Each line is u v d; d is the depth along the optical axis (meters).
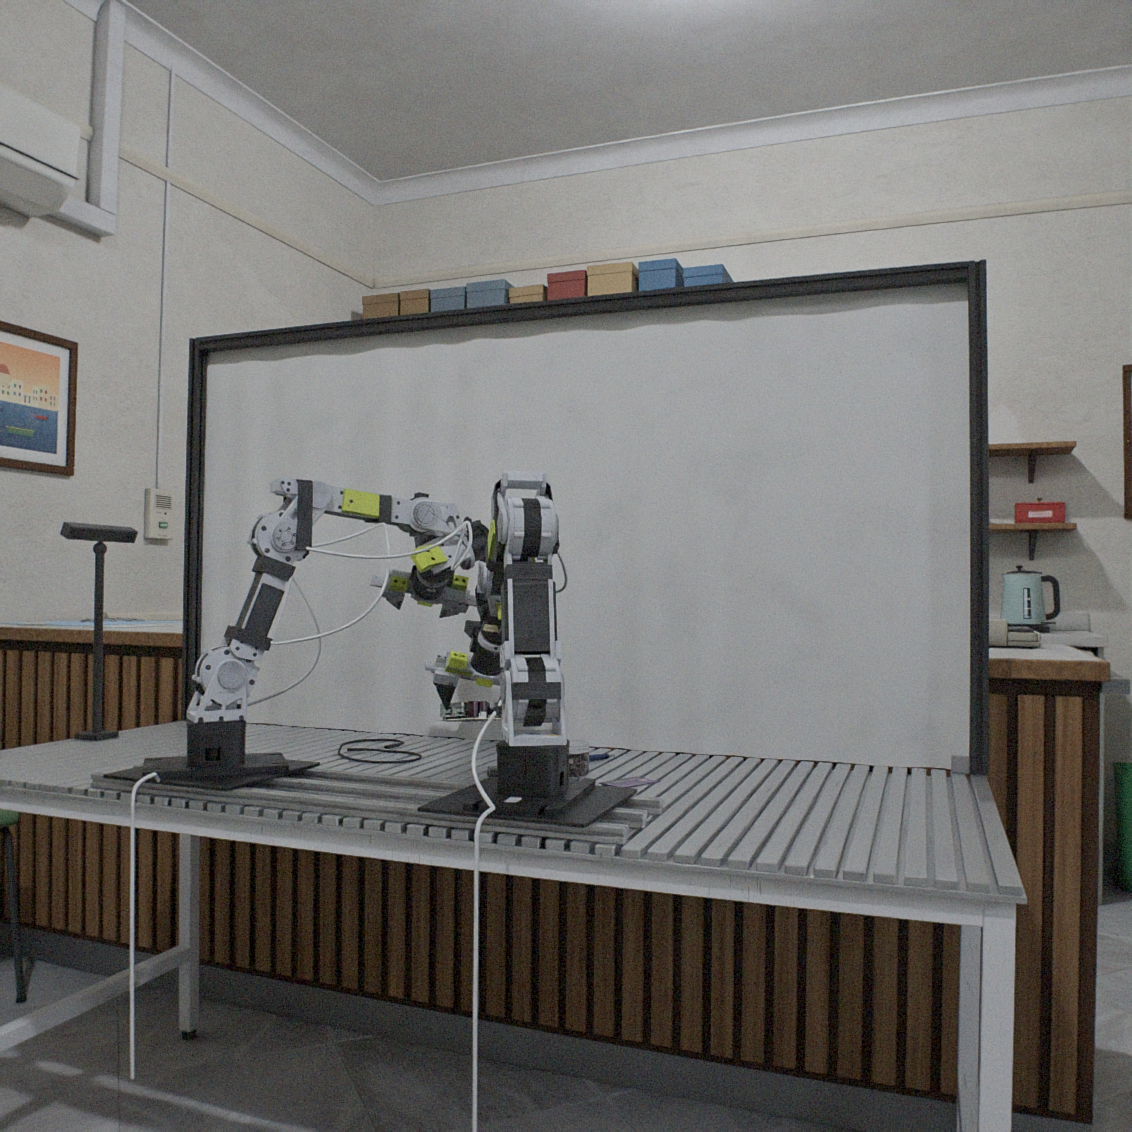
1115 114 3.696
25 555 3.044
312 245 4.440
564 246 4.529
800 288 1.777
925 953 1.792
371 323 2.090
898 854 1.161
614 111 4.082
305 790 1.437
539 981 2.071
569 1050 2.066
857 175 4.052
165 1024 2.273
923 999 1.790
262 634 1.510
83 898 2.566
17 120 2.774
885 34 3.466
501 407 2.020
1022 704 1.745
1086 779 1.712
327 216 4.546
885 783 1.612
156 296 3.556
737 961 1.930
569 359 1.966
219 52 3.625
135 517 3.469
